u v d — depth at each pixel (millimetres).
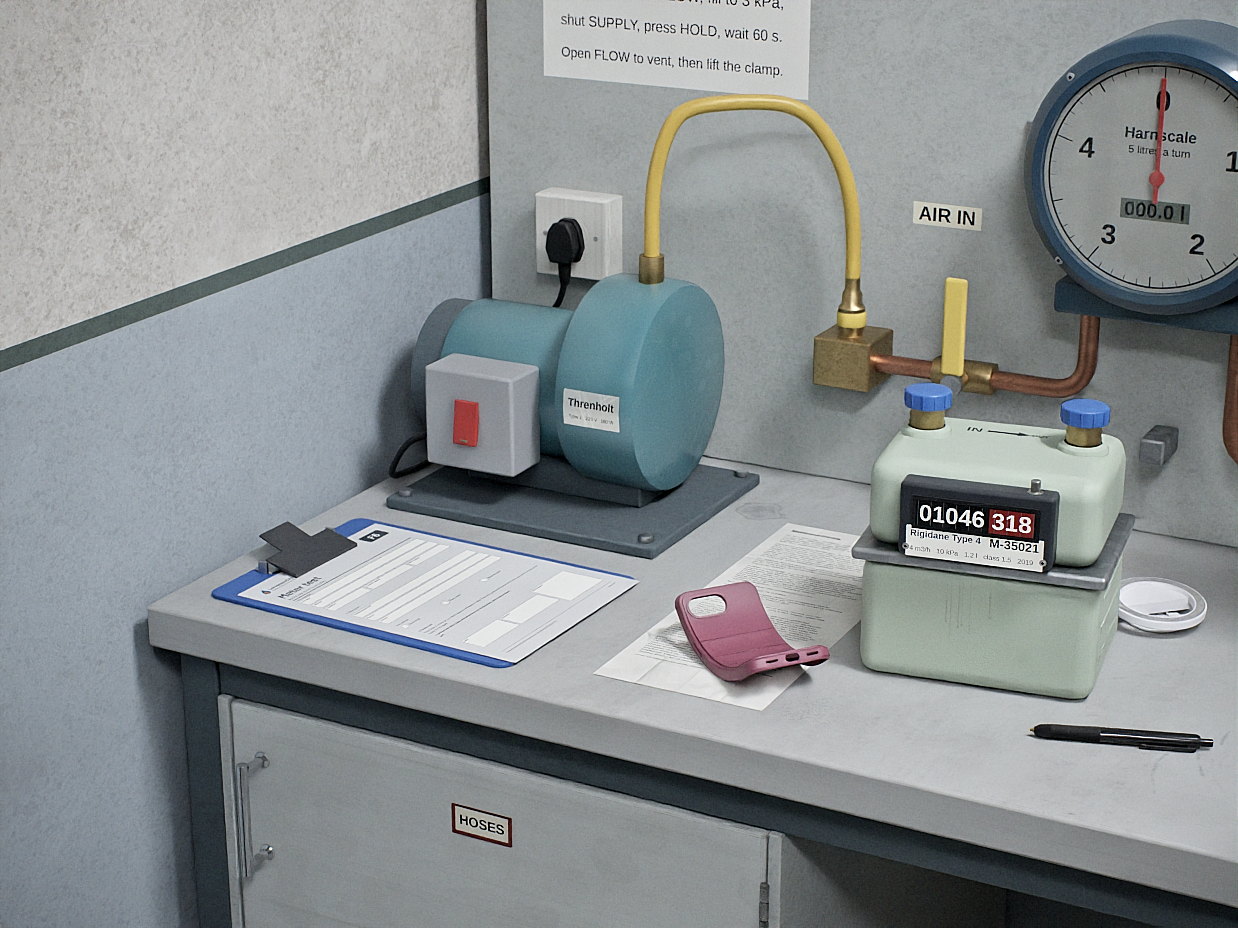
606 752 1856
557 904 1966
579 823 1929
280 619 2023
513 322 2282
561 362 2194
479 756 1966
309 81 2183
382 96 2296
